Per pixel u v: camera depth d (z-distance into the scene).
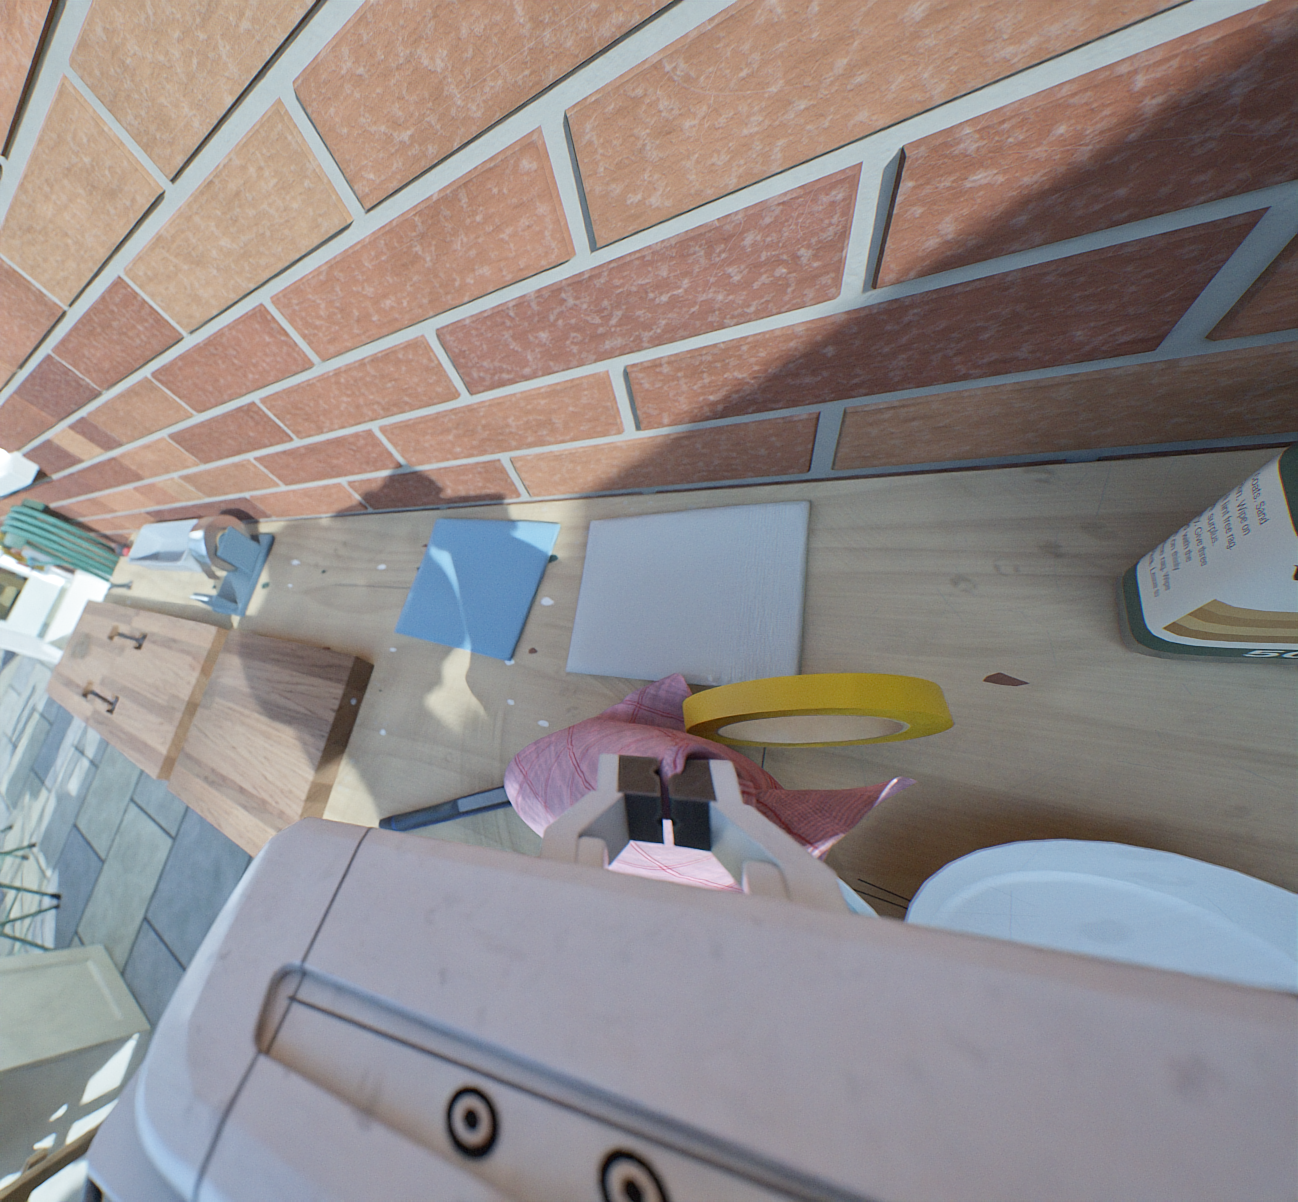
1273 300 0.189
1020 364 0.237
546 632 0.434
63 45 0.248
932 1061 0.059
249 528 0.853
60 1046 1.389
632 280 0.261
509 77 0.202
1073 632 0.251
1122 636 0.239
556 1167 0.063
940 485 0.303
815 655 0.312
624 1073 0.067
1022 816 0.241
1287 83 0.145
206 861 1.714
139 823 2.070
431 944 0.092
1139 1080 0.053
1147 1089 0.052
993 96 0.168
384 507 0.622
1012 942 0.067
